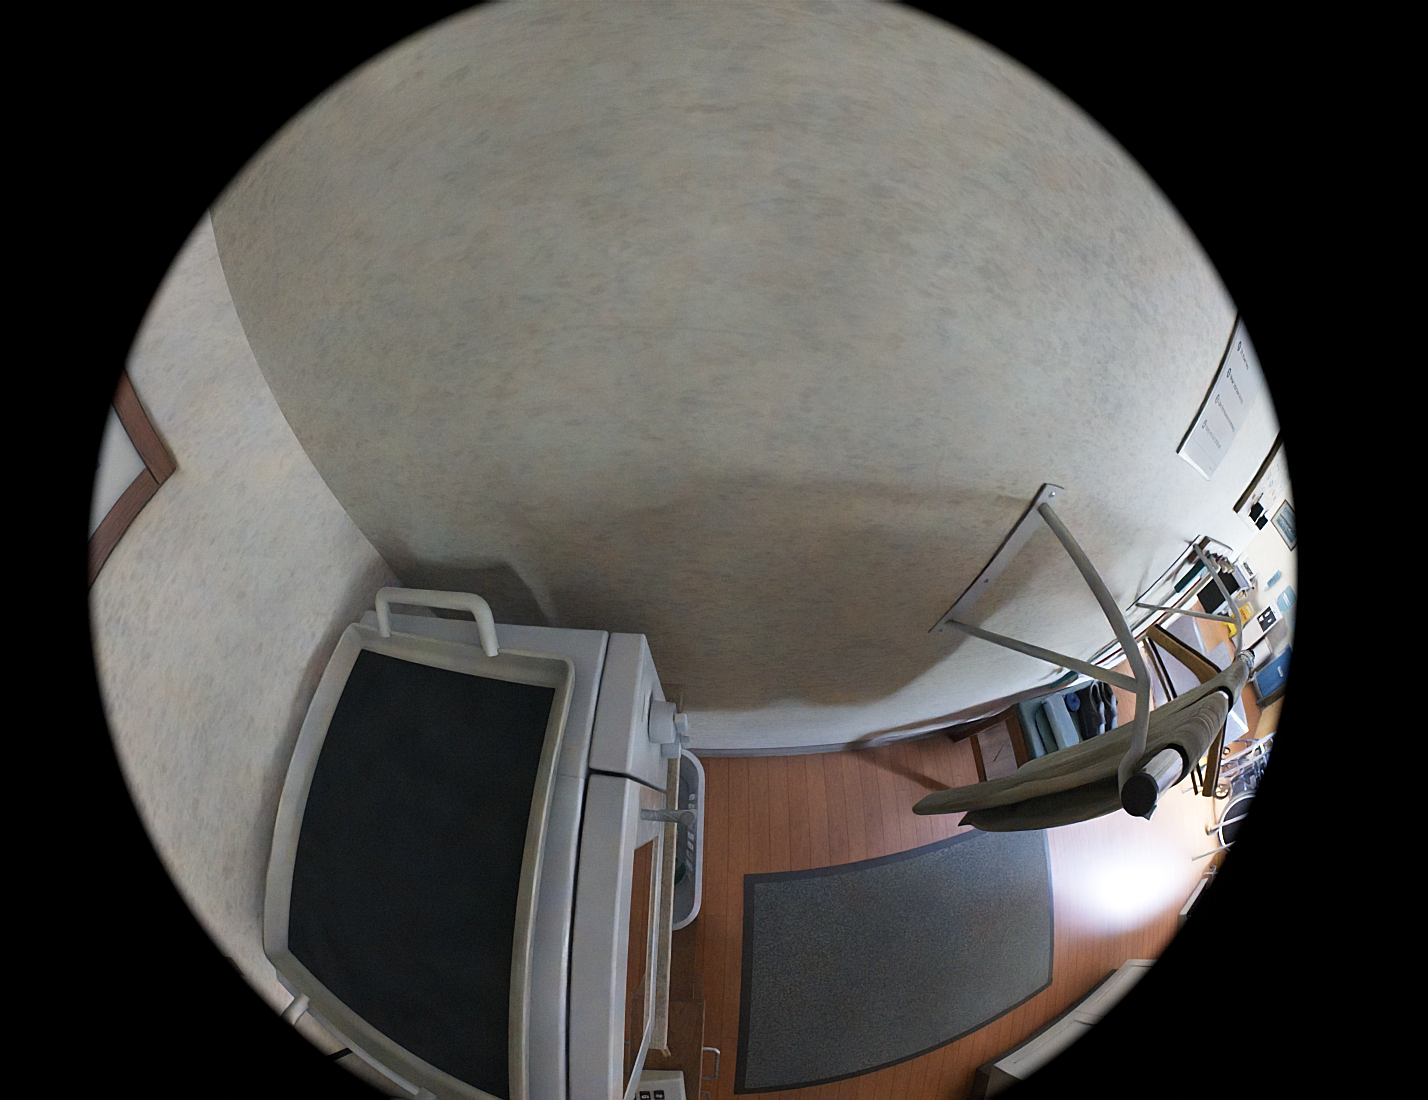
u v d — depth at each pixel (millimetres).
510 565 336
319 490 226
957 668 548
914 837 879
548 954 111
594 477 248
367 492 249
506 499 265
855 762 1114
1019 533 256
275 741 146
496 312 146
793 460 230
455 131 50
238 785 86
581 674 242
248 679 131
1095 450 165
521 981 84
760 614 391
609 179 94
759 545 301
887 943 619
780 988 568
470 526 291
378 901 103
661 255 129
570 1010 86
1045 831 710
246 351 91
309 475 209
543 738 204
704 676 547
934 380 167
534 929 117
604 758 203
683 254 129
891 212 94
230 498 116
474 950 100
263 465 149
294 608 198
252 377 109
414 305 130
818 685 580
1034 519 239
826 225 109
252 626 144
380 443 208
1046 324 110
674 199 105
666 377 187
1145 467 152
